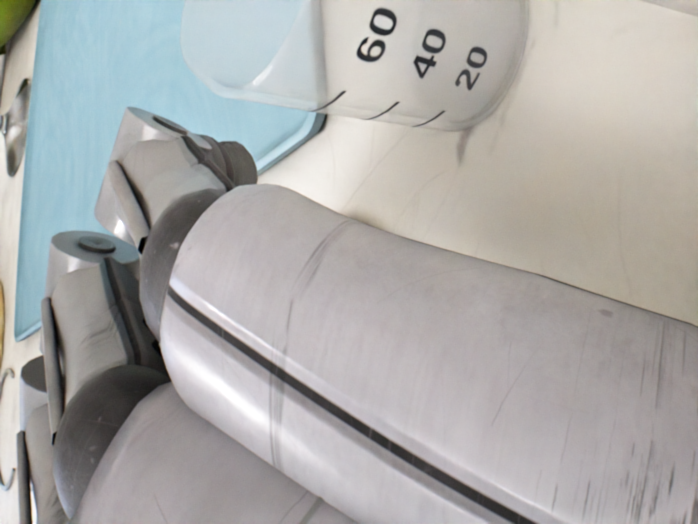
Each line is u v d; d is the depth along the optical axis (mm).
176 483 52
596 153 144
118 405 62
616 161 140
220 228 58
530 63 162
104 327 80
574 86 152
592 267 138
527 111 160
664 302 125
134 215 71
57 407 69
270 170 233
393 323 50
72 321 84
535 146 156
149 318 61
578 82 151
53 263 96
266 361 51
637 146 137
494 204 161
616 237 136
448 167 174
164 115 298
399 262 55
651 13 141
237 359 52
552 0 162
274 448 50
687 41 134
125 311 81
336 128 211
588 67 150
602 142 143
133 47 345
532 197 153
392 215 185
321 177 211
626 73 143
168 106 297
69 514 59
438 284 53
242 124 245
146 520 50
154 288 60
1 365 451
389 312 51
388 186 188
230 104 255
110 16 385
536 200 152
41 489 81
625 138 140
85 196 357
